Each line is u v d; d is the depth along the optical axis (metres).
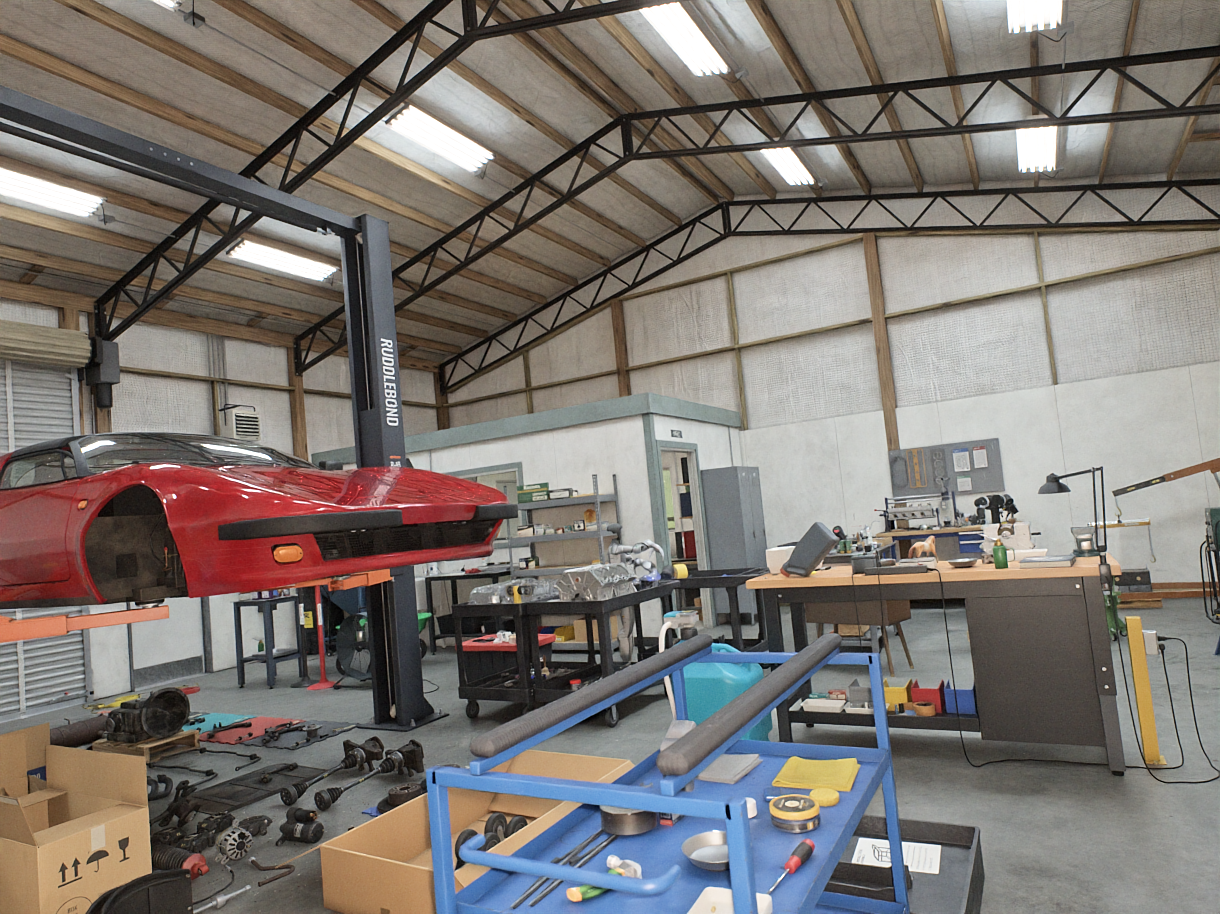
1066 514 8.409
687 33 6.009
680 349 10.867
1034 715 3.606
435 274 10.194
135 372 8.618
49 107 3.960
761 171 9.484
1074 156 7.979
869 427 9.458
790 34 6.262
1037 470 8.552
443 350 12.384
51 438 7.686
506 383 12.408
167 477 3.160
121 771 3.106
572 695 1.720
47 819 3.388
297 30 5.921
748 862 1.161
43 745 4.932
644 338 11.179
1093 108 6.892
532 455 8.682
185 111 6.338
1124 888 2.499
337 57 6.269
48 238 7.287
